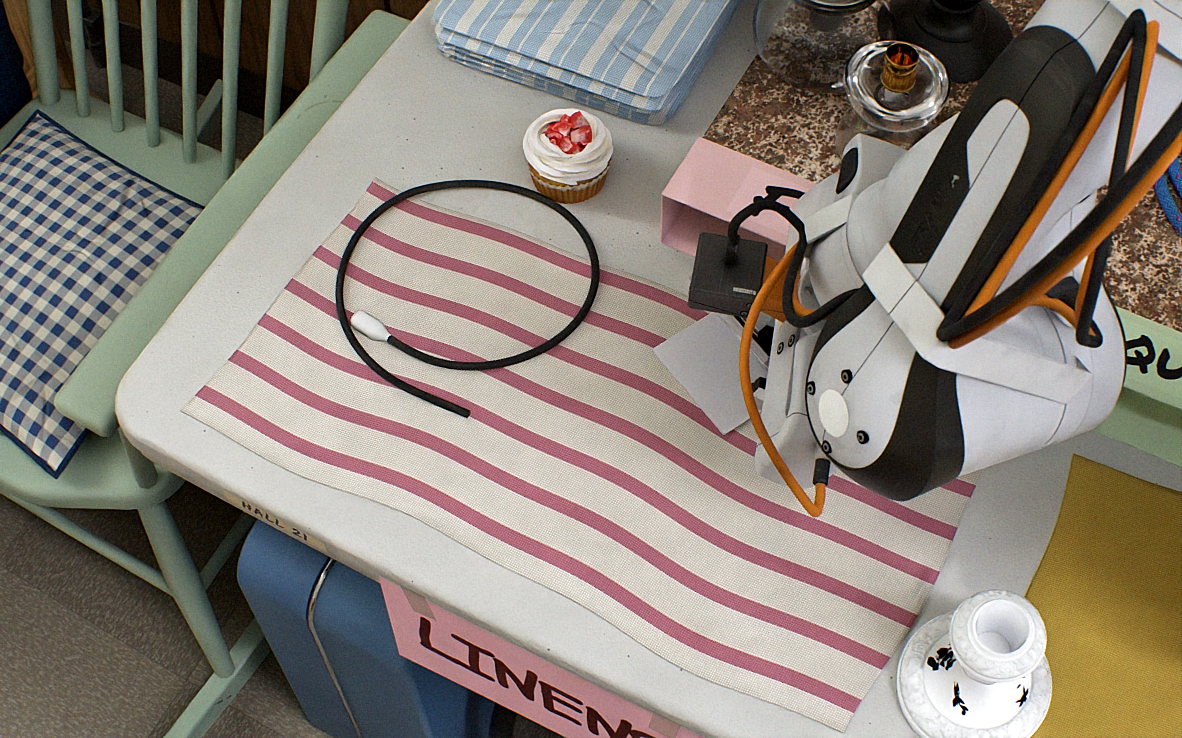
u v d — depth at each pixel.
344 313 1.101
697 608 0.980
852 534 1.006
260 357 1.088
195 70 1.536
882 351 0.730
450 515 1.018
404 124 1.204
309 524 1.019
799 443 0.913
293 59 2.045
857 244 0.855
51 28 1.609
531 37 1.198
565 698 1.017
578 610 0.982
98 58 2.251
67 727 1.708
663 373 1.076
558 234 1.143
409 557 1.004
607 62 1.182
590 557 1.001
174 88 2.241
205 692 1.663
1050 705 0.938
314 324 1.102
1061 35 0.639
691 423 1.054
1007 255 0.661
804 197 1.021
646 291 1.112
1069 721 0.931
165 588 1.569
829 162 1.175
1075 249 0.546
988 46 1.221
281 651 1.480
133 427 1.061
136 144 1.626
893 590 0.983
